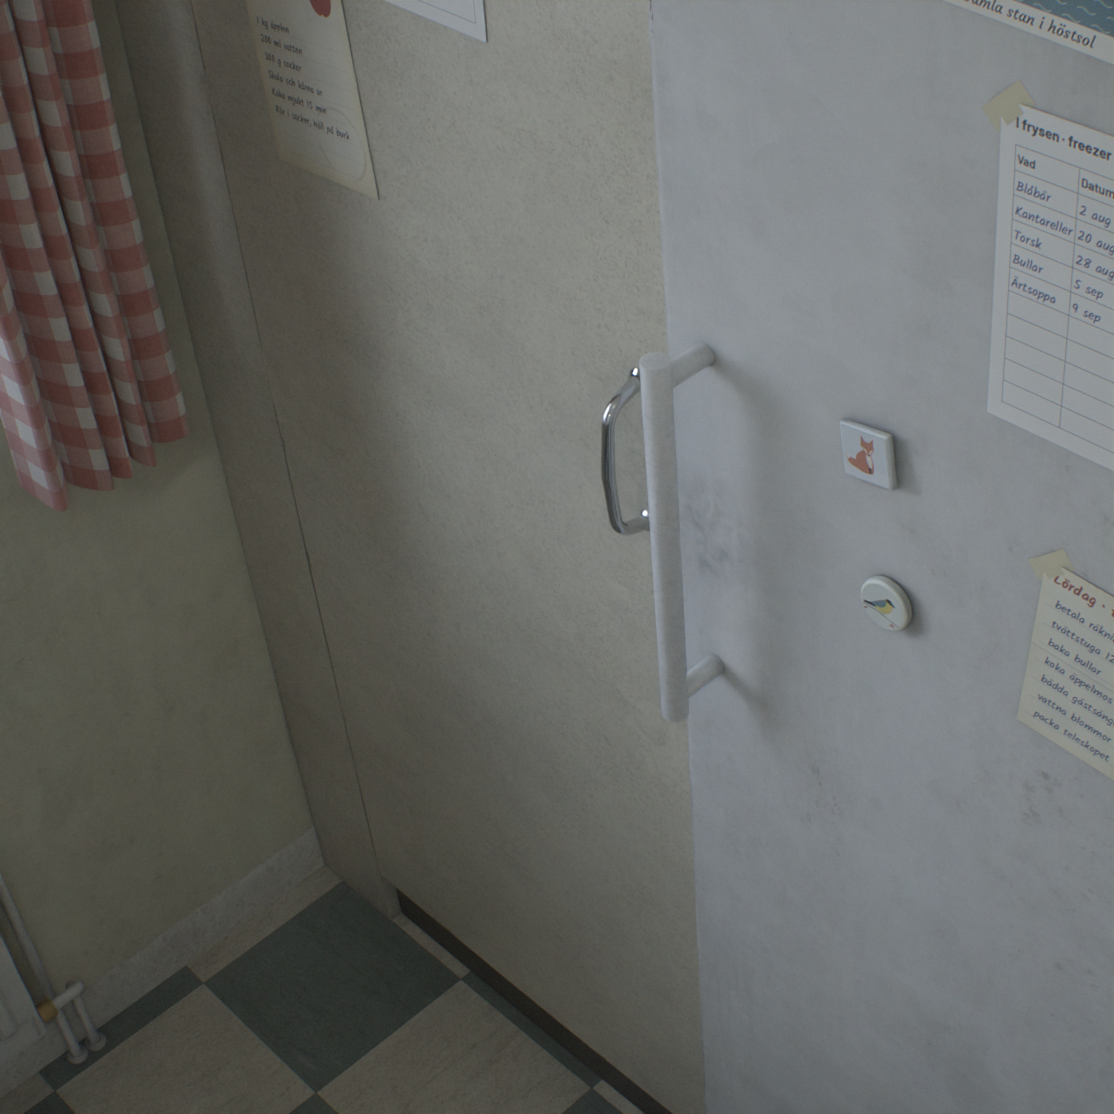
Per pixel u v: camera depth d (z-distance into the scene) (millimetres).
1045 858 1283
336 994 2390
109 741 2175
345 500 1907
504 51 1322
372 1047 2321
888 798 1394
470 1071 2282
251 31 1573
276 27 1536
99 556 2042
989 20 950
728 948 1718
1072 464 1073
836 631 1336
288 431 1927
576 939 2040
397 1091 2267
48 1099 2286
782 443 1273
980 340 1079
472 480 1683
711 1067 1885
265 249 1759
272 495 2043
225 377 1978
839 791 1440
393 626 1976
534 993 2220
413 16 1383
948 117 1008
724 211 1194
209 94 1689
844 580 1299
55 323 1629
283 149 1632
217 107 1688
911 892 1436
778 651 1406
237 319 1883
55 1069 2322
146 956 2379
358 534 1925
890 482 1193
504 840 2047
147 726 2210
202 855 2383
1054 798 1242
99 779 2190
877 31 1014
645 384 1252
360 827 2376
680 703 1447
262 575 2186
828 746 1420
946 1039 1508
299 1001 2385
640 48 1211
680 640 1405
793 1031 1706
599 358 1433
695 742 1569
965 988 1446
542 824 1950
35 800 2128
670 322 1298
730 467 1332
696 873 1691
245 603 2241
